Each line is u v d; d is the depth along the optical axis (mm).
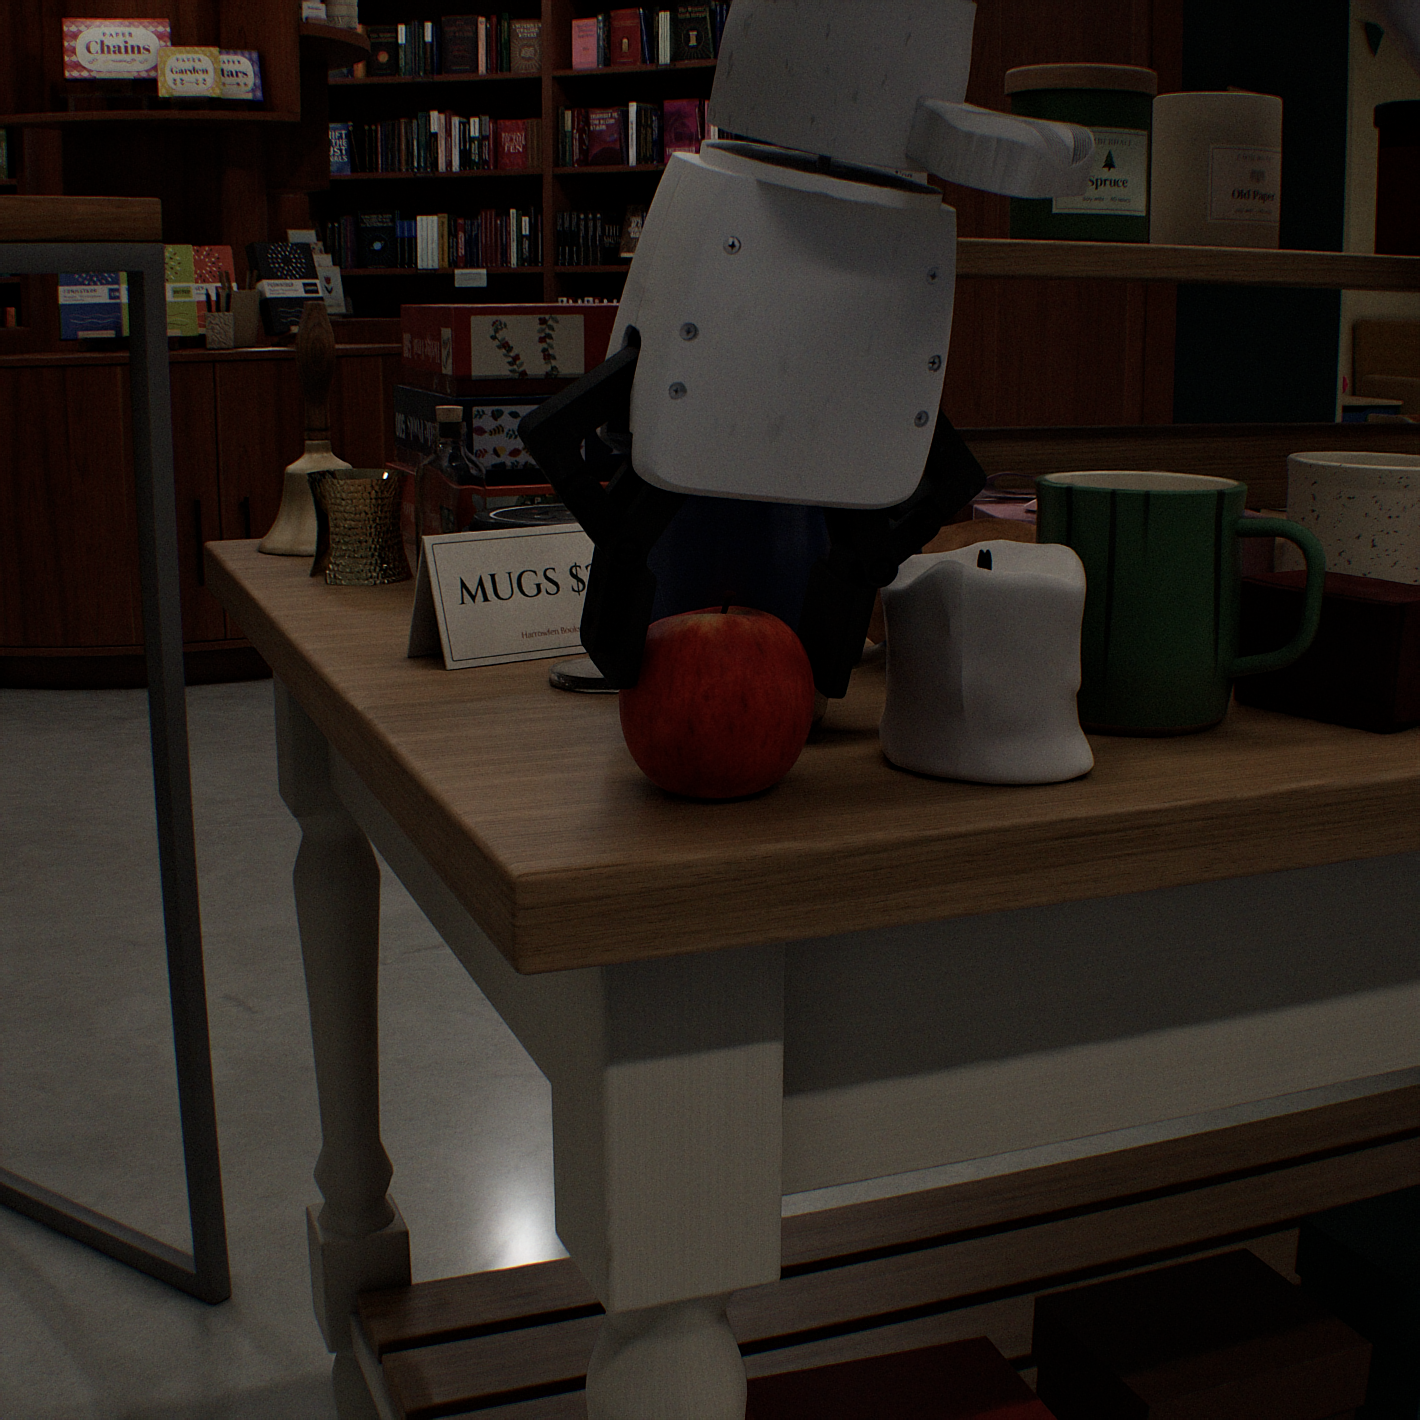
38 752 3771
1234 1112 2105
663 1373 646
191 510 4323
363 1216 1306
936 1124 685
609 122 7223
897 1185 1941
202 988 1635
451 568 834
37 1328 1636
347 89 7539
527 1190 1929
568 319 1090
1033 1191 1455
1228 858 631
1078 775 641
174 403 4260
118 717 4088
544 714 742
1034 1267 1337
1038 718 636
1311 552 685
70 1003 2424
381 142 7437
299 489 1196
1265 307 3250
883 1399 975
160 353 1512
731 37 538
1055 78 960
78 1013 2390
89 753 3764
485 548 845
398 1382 1189
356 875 1251
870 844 579
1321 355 3613
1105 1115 714
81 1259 1764
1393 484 796
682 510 675
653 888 554
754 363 558
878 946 661
